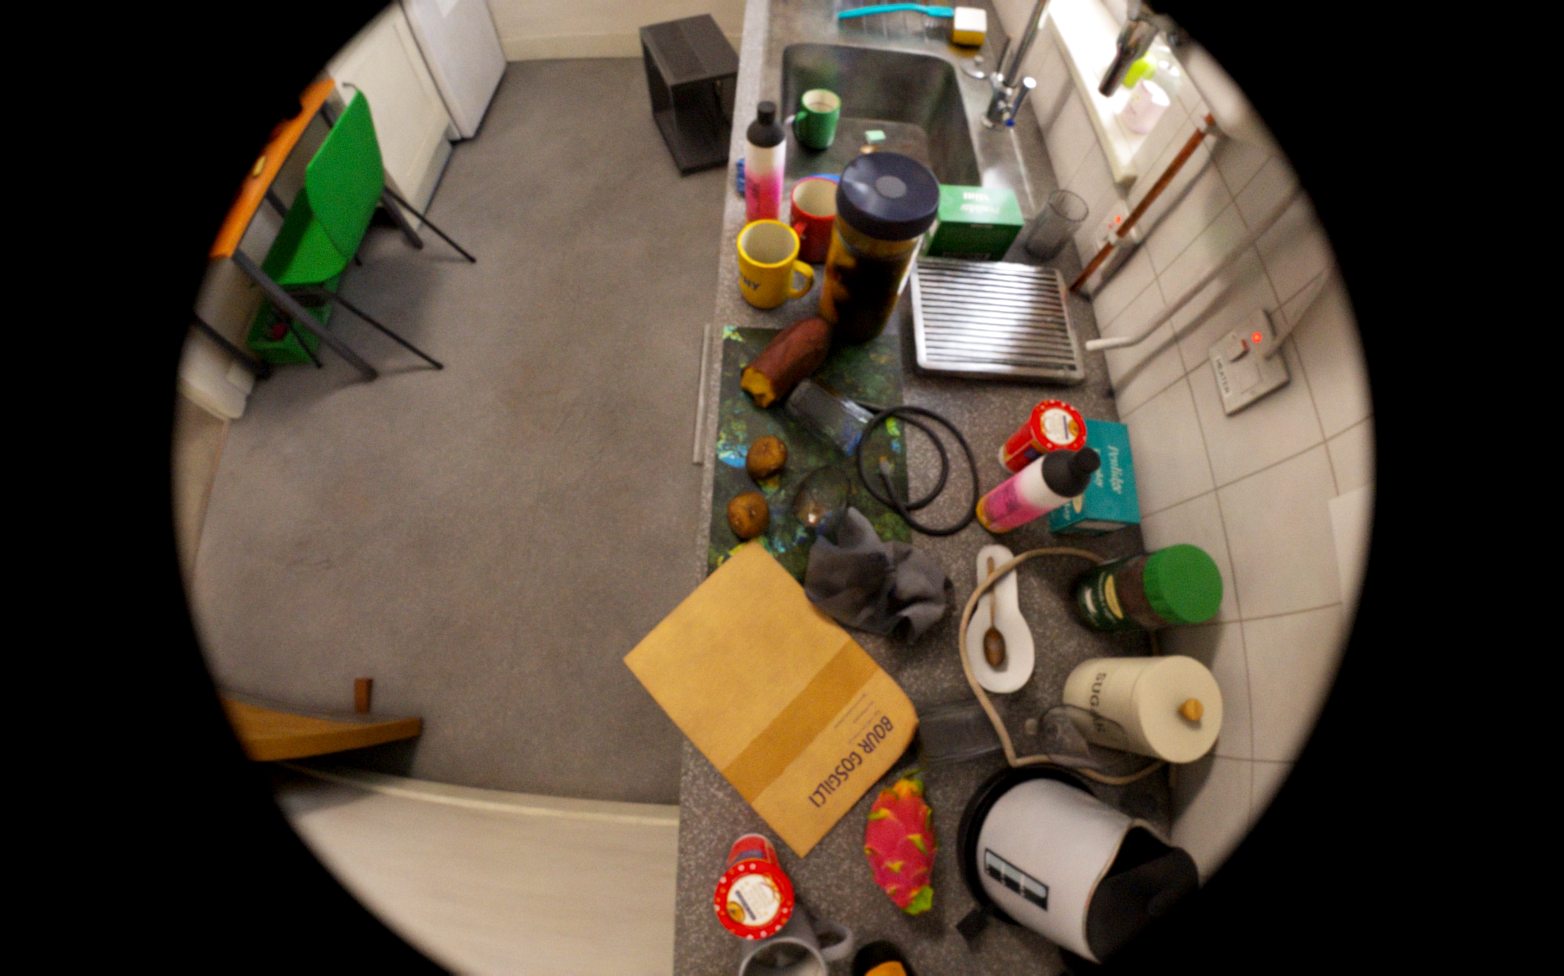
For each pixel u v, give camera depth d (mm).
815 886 522
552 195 1994
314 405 1650
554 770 1329
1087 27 815
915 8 1019
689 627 606
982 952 500
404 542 1513
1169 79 618
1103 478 605
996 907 485
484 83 2062
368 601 1448
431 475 1588
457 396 1683
